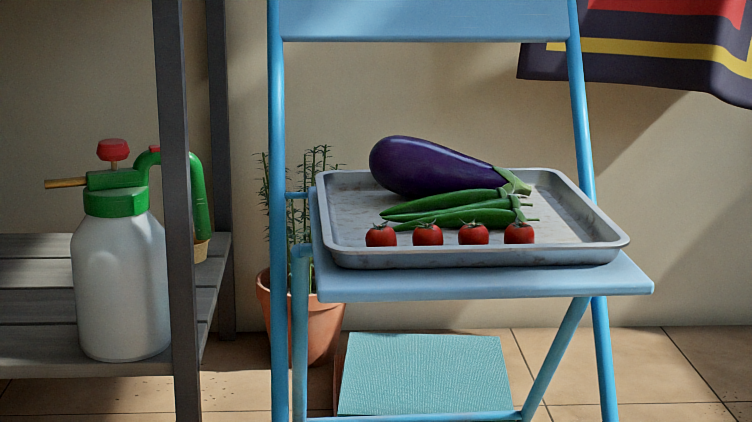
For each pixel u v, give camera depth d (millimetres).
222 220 1696
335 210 1030
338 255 866
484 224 901
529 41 1206
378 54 1664
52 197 1706
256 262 1770
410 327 1831
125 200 1166
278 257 1095
